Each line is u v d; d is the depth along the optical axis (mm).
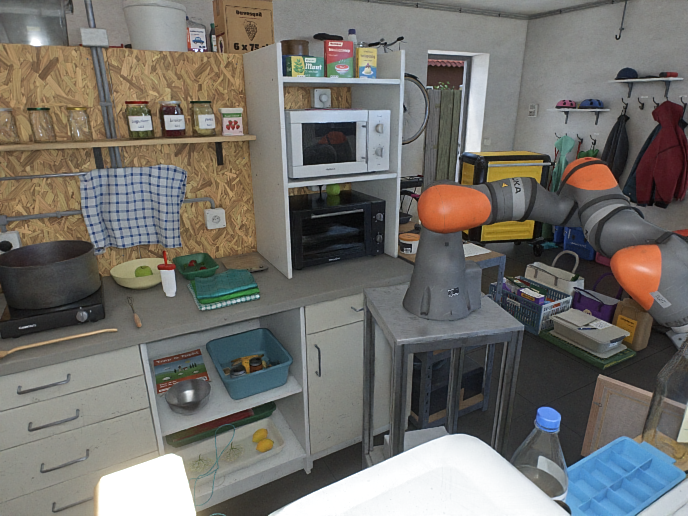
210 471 1863
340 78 1701
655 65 4262
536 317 3146
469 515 459
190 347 2161
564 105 4932
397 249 2076
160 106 1803
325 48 1724
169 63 1774
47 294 1428
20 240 1699
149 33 1867
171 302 1631
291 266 1831
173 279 1657
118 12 3426
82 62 1638
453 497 480
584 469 841
